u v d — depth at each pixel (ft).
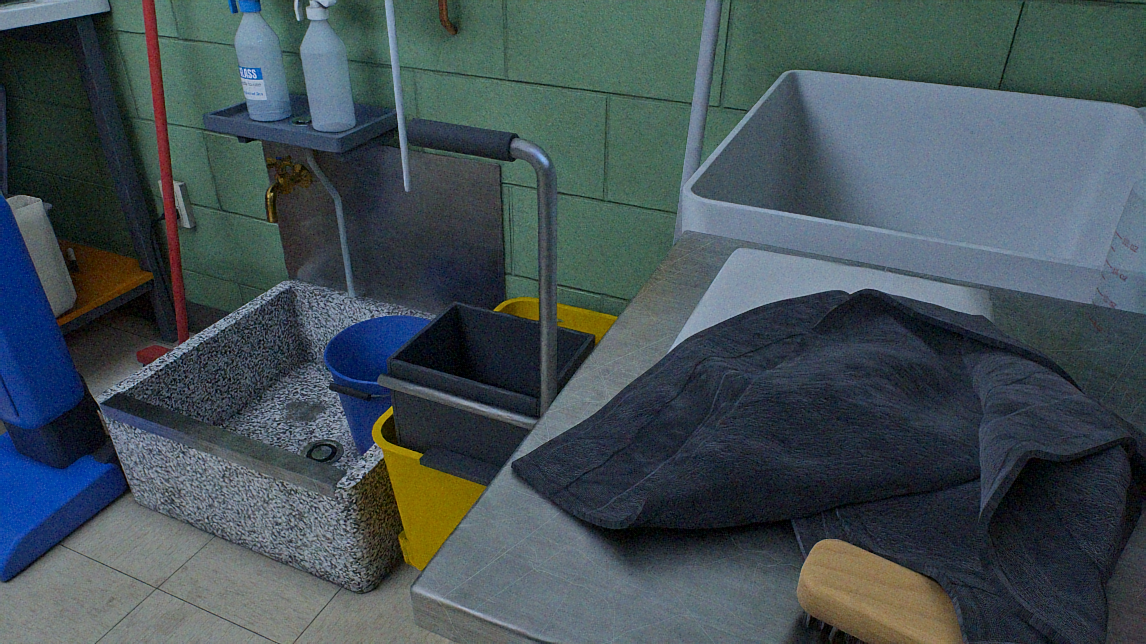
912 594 1.091
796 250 2.289
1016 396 1.359
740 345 1.707
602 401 1.650
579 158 4.726
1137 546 1.321
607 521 1.306
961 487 1.275
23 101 6.597
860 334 1.703
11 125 6.818
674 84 4.277
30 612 4.522
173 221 5.687
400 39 4.838
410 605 4.597
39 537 4.821
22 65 6.385
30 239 5.583
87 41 5.678
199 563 4.846
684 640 1.152
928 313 1.661
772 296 1.964
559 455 1.479
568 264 5.126
